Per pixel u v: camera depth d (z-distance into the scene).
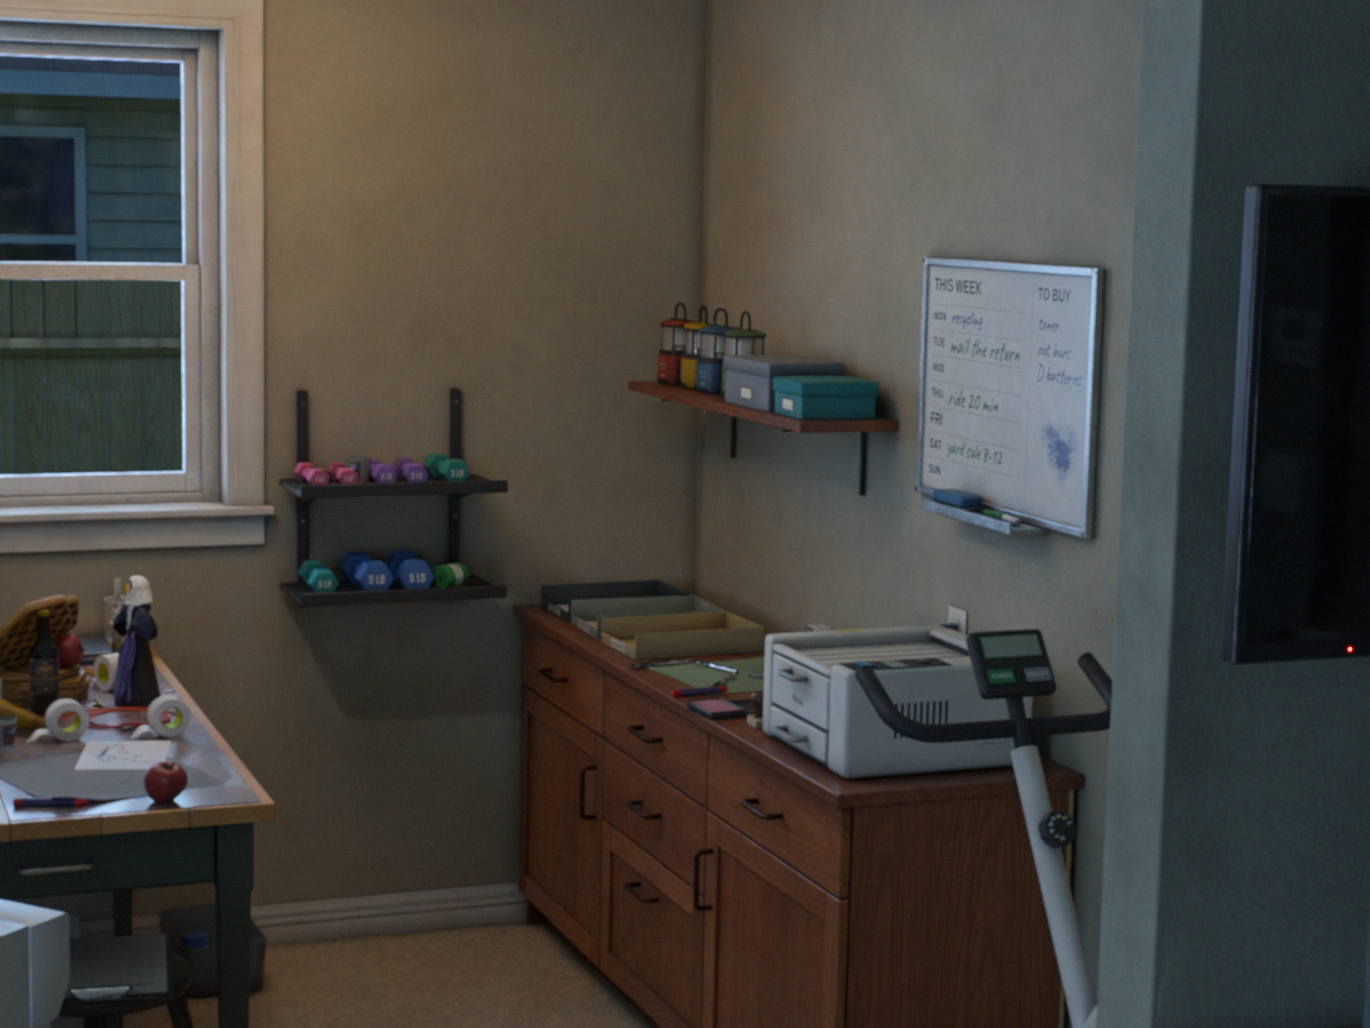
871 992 3.889
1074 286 3.945
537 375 5.448
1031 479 4.101
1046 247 4.049
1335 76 2.623
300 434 5.240
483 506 5.442
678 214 5.523
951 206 4.374
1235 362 2.625
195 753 4.105
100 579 5.139
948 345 4.379
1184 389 2.605
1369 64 2.637
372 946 5.390
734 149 5.360
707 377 5.126
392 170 5.256
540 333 5.437
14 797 3.784
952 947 3.935
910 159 4.527
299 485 5.117
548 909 5.346
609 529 5.566
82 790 3.834
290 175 5.174
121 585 5.157
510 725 5.540
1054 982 4.021
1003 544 4.223
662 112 5.474
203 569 5.220
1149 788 2.691
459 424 5.373
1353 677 2.744
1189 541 2.634
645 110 5.458
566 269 5.439
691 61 5.484
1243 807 2.711
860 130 4.732
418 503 5.383
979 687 3.541
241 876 3.816
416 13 5.229
